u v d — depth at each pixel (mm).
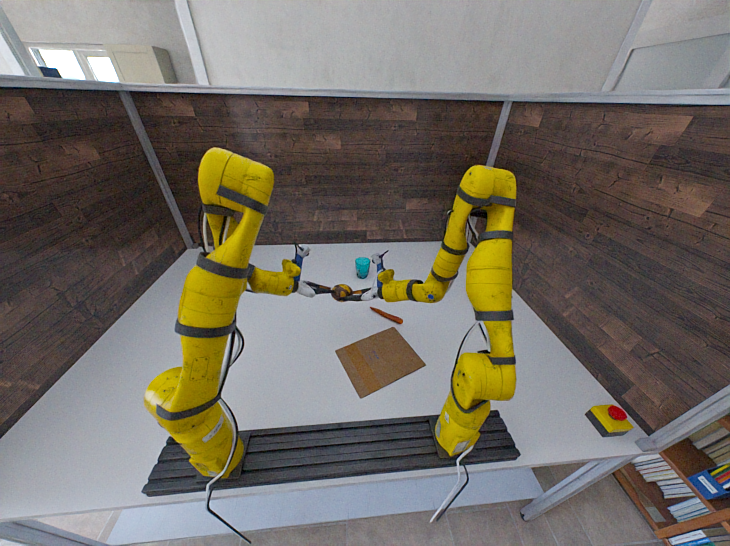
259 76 1611
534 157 1147
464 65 1655
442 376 895
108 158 1065
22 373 758
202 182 393
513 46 1617
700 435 1168
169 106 1190
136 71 3183
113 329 1040
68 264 896
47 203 838
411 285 776
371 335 1035
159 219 1353
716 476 993
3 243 725
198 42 1499
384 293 836
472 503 1107
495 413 753
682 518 1187
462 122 1337
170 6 3099
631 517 1252
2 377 714
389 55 1598
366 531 1192
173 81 3438
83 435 717
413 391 847
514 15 1533
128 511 1062
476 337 1046
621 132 791
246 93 1164
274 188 1449
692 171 635
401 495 1124
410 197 1551
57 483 628
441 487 1151
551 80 1738
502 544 1166
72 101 928
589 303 913
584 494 1322
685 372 661
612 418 734
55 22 3106
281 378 875
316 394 831
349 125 1299
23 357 762
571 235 975
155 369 893
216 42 1505
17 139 765
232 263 424
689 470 1101
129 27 3177
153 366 903
